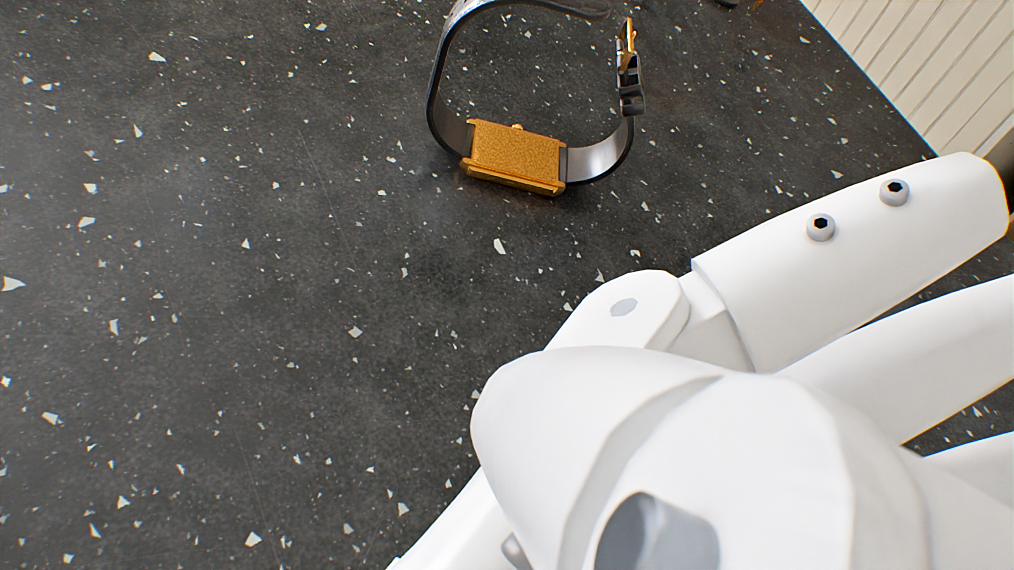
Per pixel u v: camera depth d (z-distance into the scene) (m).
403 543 0.194
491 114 0.300
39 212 0.221
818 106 0.369
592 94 0.325
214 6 0.293
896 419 0.088
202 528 0.183
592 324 0.080
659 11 0.380
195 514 0.184
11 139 0.233
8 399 0.188
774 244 0.078
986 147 1.503
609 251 0.274
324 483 0.198
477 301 0.245
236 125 0.261
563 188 0.278
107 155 0.239
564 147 0.290
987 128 1.493
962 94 1.526
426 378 0.224
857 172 0.345
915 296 0.306
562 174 0.281
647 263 0.275
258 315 0.221
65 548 0.172
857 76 0.397
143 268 0.219
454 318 0.239
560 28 0.348
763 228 0.080
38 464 0.181
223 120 0.261
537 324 0.246
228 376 0.207
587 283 0.262
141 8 0.282
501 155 0.277
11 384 0.190
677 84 0.347
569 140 0.303
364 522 0.194
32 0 0.269
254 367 0.211
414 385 0.221
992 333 0.087
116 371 0.200
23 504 0.175
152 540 0.178
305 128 0.269
